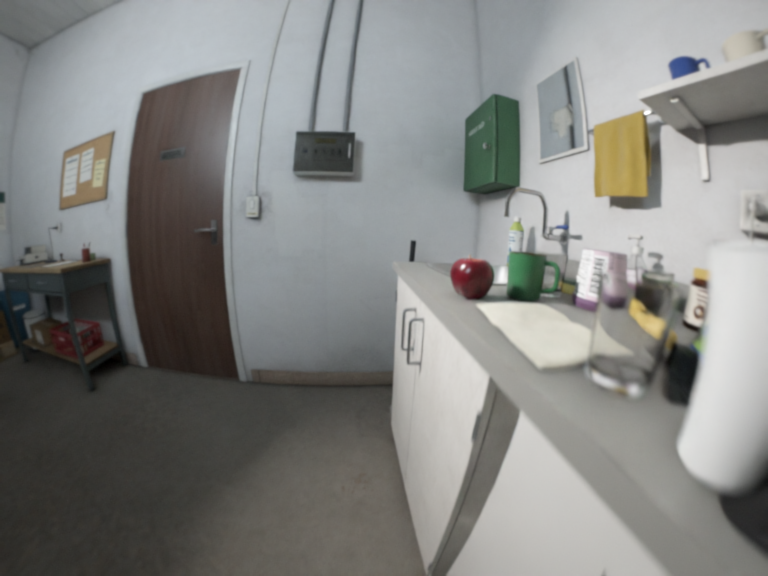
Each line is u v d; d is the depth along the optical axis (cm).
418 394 64.7
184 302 135.3
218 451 88.9
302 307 149.2
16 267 58.5
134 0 65.0
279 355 152.4
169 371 139.8
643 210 50.5
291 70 119.5
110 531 26.5
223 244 134.4
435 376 51.3
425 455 55.2
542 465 19.8
